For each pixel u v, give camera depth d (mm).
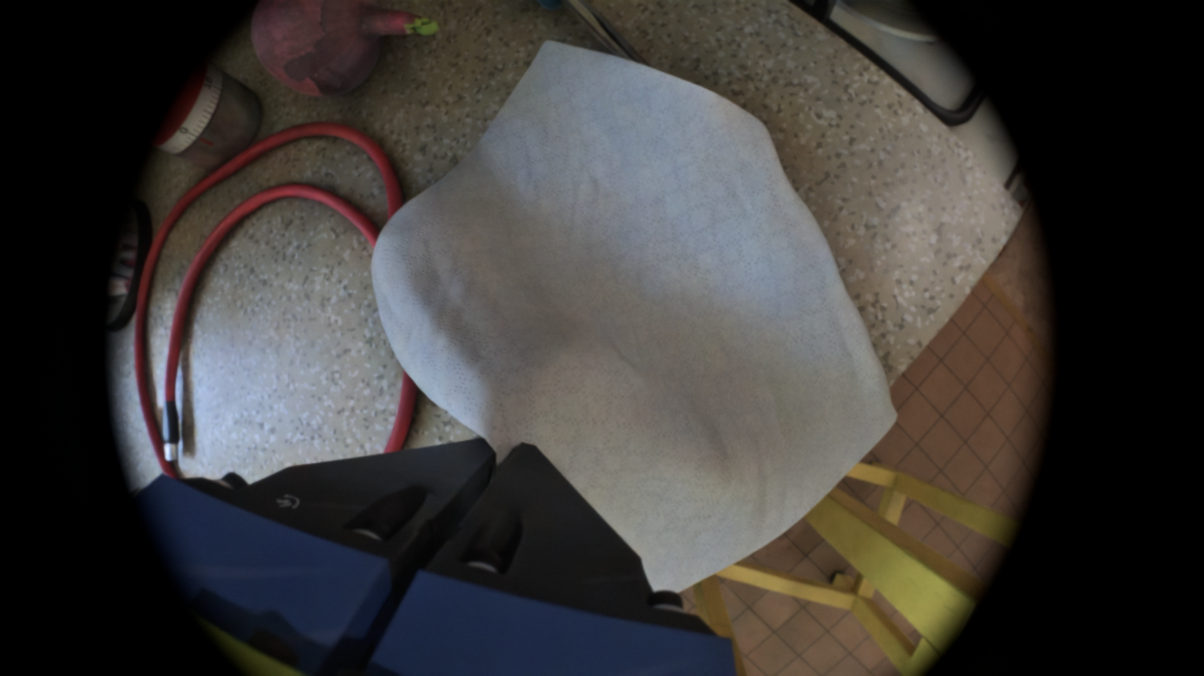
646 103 183
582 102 198
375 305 216
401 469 84
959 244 172
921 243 175
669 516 156
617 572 63
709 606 680
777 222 170
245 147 234
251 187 236
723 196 177
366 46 193
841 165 183
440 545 75
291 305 225
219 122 210
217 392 231
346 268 220
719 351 185
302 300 224
